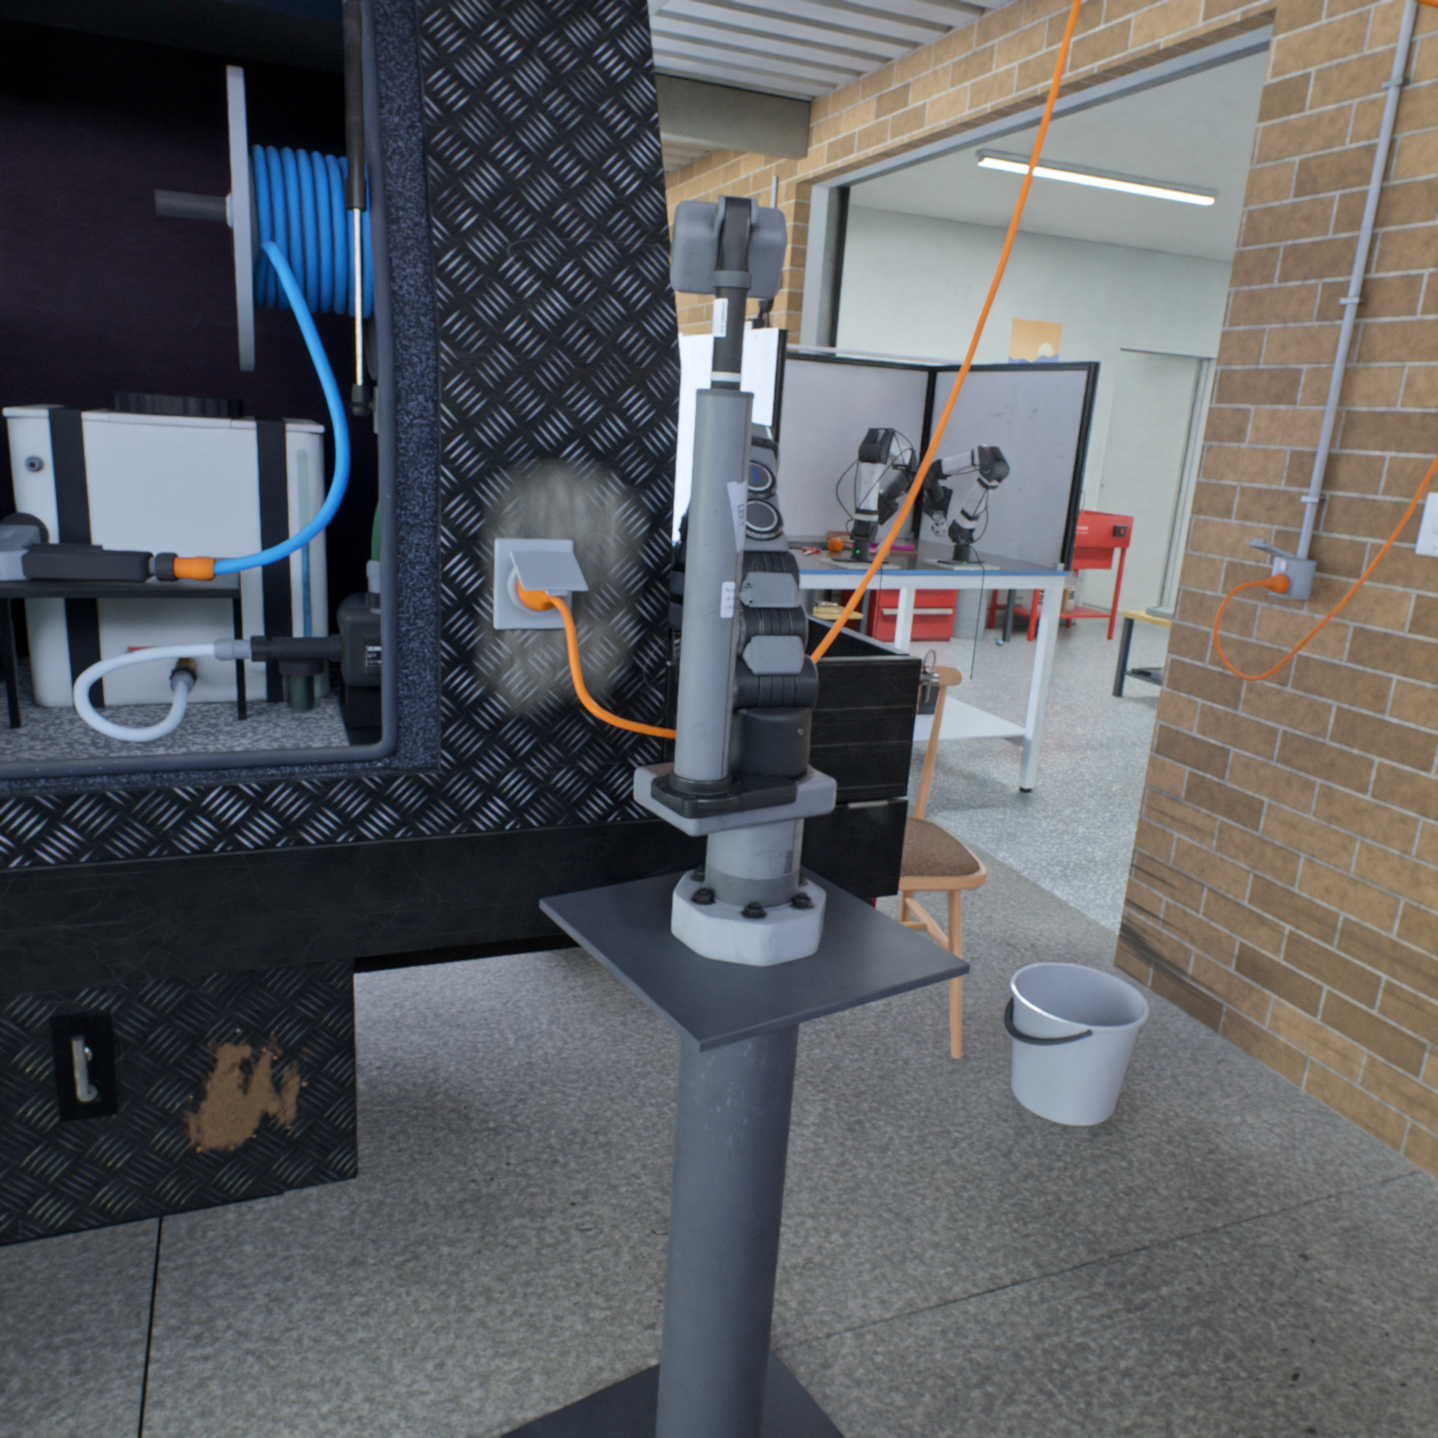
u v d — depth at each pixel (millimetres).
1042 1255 1950
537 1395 1608
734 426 982
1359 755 2346
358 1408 1568
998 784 4571
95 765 1198
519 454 1266
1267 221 2502
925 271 7395
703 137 4319
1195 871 2771
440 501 1248
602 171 1310
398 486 1252
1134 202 6462
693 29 3704
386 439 1219
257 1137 1376
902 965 1171
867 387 4895
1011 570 4172
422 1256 1854
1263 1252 1993
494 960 2853
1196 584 2732
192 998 1302
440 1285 1795
